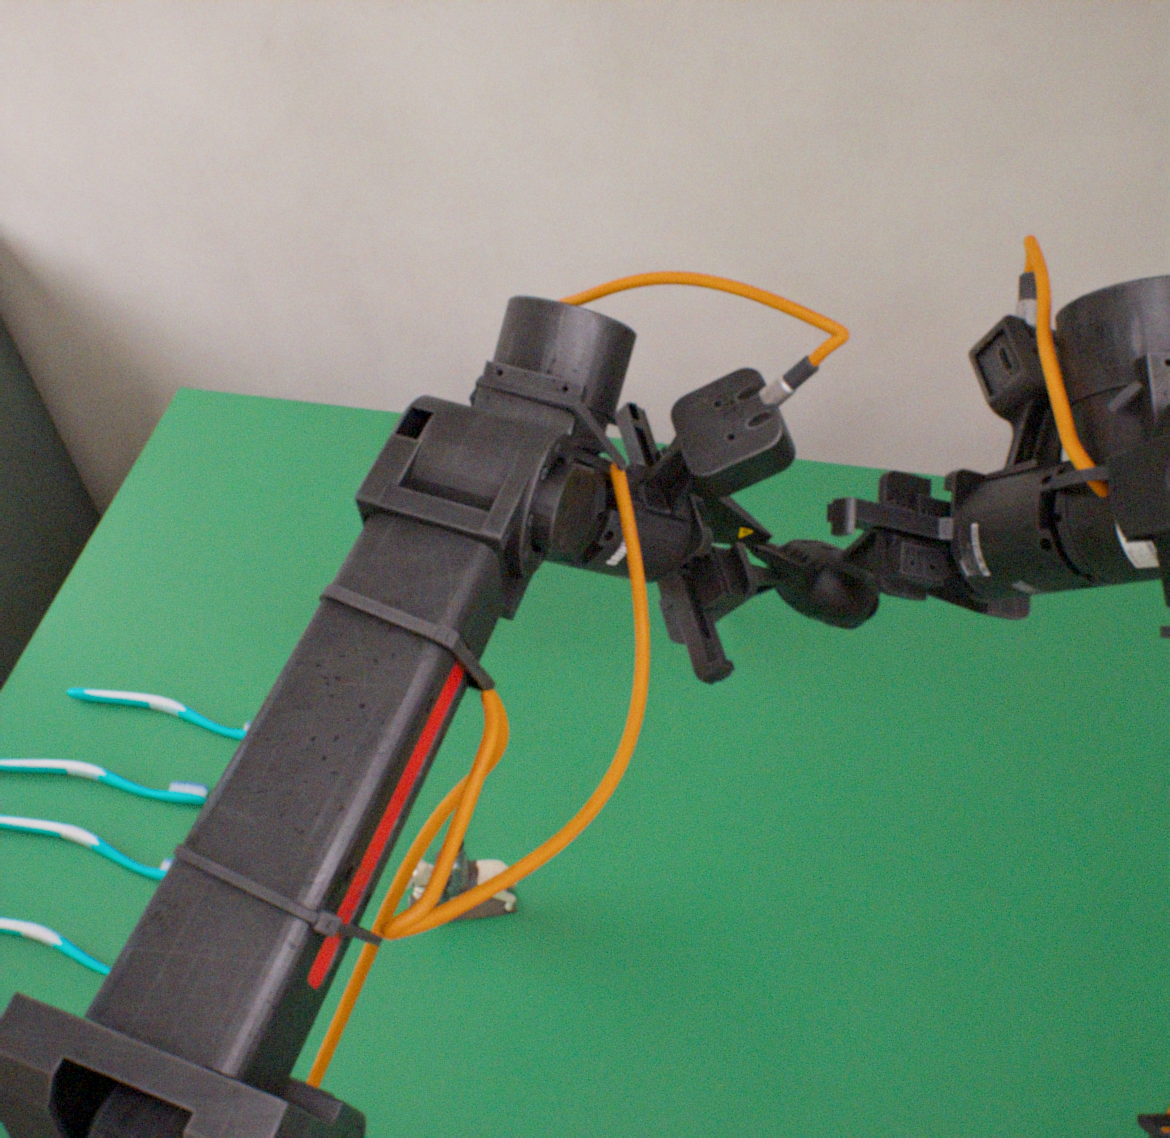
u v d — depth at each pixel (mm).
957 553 487
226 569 990
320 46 1065
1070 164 1044
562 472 407
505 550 401
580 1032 734
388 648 356
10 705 890
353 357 1378
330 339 1360
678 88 1044
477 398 459
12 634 1525
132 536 1013
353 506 1045
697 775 864
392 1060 719
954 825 842
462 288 1268
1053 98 998
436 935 775
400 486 391
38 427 1524
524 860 386
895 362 1257
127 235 1281
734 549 536
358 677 350
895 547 493
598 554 503
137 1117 326
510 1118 698
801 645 951
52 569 1604
